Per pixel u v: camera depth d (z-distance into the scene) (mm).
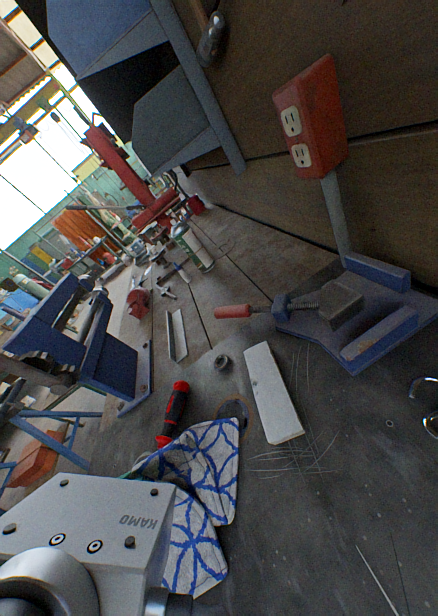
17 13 3912
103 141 1242
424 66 159
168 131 469
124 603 108
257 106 353
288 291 439
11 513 138
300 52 233
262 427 291
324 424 254
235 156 511
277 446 266
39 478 1391
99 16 364
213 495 244
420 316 262
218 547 224
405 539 173
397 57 169
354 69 199
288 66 256
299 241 533
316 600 178
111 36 379
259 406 292
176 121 465
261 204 620
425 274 280
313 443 248
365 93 204
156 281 895
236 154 509
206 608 117
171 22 375
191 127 479
